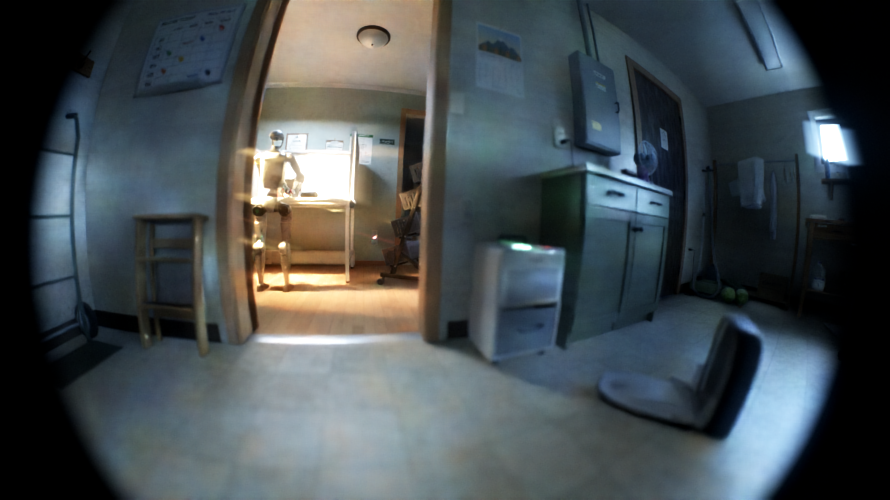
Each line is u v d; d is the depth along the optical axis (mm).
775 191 1322
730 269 2048
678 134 1844
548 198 1304
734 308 1437
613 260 1169
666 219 1311
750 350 376
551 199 1280
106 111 566
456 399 800
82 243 578
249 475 372
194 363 724
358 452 534
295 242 2957
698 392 613
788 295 1196
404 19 1734
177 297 851
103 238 658
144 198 745
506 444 587
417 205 2171
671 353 967
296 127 2787
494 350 984
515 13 1199
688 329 1206
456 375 953
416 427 656
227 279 922
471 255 1183
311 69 2416
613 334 1279
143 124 687
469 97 1180
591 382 851
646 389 677
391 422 668
